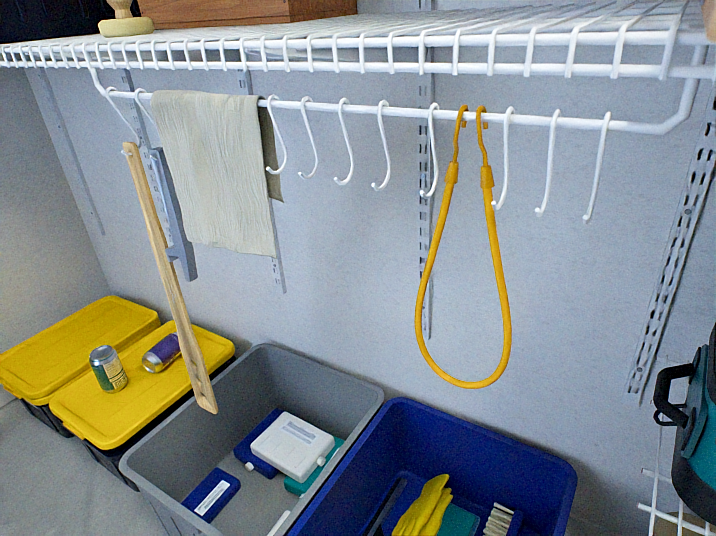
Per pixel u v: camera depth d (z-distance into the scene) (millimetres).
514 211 786
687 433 497
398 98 805
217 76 1004
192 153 581
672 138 621
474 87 728
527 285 836
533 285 830
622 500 942
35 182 1502
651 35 265
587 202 717
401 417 1126
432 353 1038
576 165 701
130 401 1212
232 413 1274
